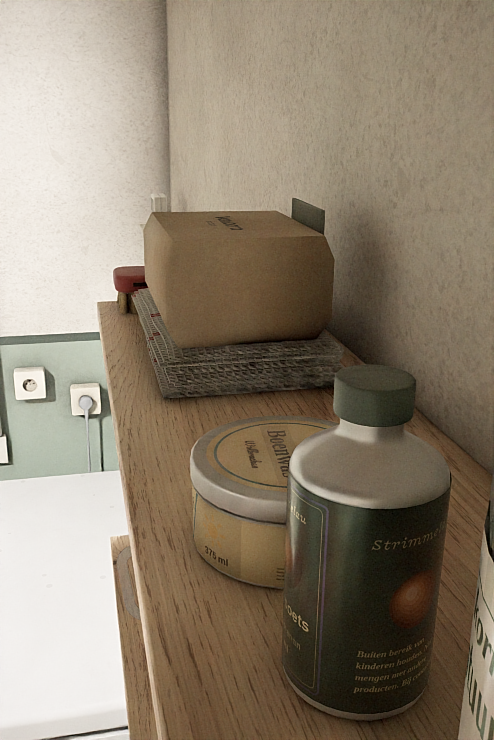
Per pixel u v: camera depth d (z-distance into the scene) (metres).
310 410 0.602
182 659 0.331
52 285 2.072
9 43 1.857
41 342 2.116
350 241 0.733
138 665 0.797
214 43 1.329
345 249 0.748
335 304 0.788
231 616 0.360
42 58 1.884
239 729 0.295
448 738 0.292
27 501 1.959
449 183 0.534
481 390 0.509
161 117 1.991
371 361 0.700
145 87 1.959
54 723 1.285
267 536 0.369
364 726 0.297
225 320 0.601
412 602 0.281
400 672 0.291
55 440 2.221
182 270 0.579
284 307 0.610
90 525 1.852
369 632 0.281
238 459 0.400
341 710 0.295
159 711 0.304
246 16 1.087
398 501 0.265
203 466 0.393
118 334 0.793
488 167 0.483
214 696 0.311
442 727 0.297
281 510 0.362
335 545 0.273
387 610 0.279
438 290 0.560
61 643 1.448
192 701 0.308
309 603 0.289
